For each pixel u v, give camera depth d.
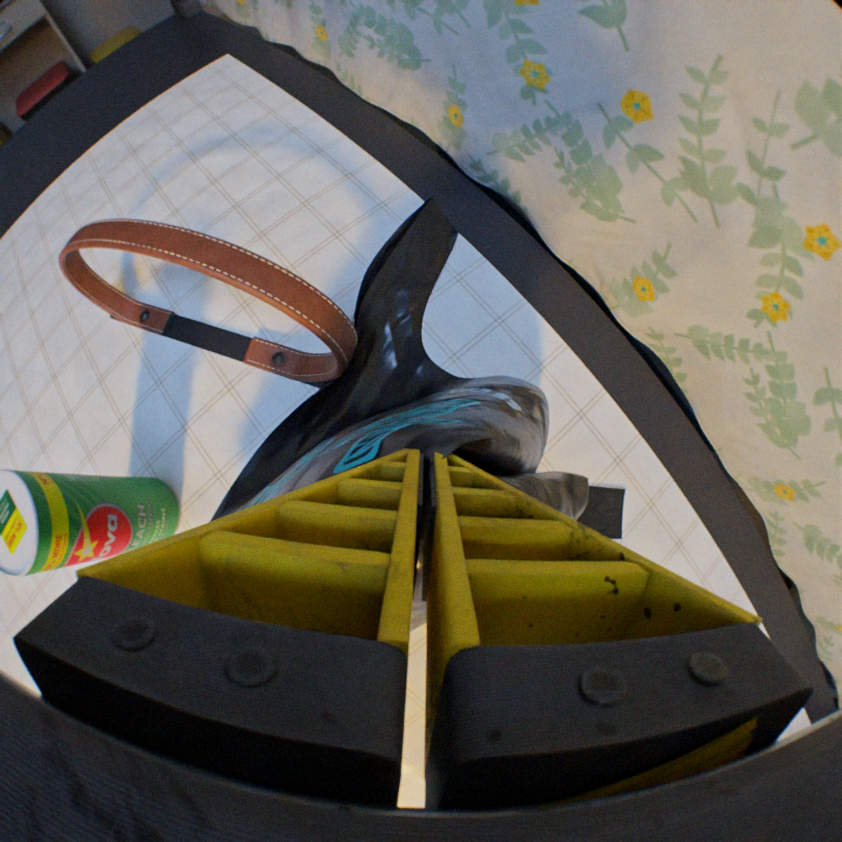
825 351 0.190
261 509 0.059
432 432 0.114
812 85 0.089
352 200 0.382
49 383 0.342
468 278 0.374
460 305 0.369
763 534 1.121
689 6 0.105
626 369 0.369
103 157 0.387
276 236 0.373
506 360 0.364
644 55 0.154
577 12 0.163
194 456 0.341
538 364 0.365
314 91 0.407
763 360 0.251
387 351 0.356
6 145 0.396
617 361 0.370
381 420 0.177
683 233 0.241
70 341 0.350
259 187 0.381
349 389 0.341
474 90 0.285
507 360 0.364
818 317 0.183
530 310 0.372
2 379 0.339
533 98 0.255
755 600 0.342
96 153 0.388
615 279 0.344
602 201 0.280
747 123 0.139
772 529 0.345
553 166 0.304
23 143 0.395
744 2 0.080
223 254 0.222
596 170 0.260
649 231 0.270
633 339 0.502
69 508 0.189
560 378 0.364
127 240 0.211
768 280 0.203
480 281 0.374
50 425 0.336
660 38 0.136
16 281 0.357
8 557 0.154
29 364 0.344
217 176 0.382
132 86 0.411
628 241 0.297
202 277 0.364
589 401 0.362
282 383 0.353
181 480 0.337
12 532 0.156
